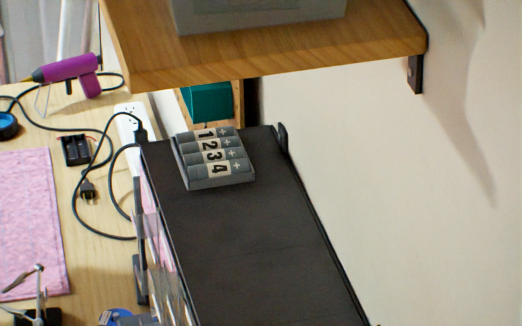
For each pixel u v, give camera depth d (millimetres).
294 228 1517
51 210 2349
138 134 2433
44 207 2356
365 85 1285
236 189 1576
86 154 2486
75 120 2579
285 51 1071
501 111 970
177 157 1610
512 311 1005
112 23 1111
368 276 1372
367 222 1347
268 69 1073
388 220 1277
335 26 1101
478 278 1065
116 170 2448
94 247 2274
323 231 1512
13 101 2627
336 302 1417
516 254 982
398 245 1258
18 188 2401
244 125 1862
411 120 1169
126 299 2167
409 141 1182
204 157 1591
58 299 2169
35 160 2469
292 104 1577
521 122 938
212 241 1501
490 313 1051
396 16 1113
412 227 1210
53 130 2551
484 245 1042
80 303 2161
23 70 3646
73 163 2457
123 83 2673
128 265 2235
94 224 2323
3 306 2046
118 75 2699
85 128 2548
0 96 2637
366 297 1391
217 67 1062
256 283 1443
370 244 1348
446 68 1066
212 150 1599
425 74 1116
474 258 1068
